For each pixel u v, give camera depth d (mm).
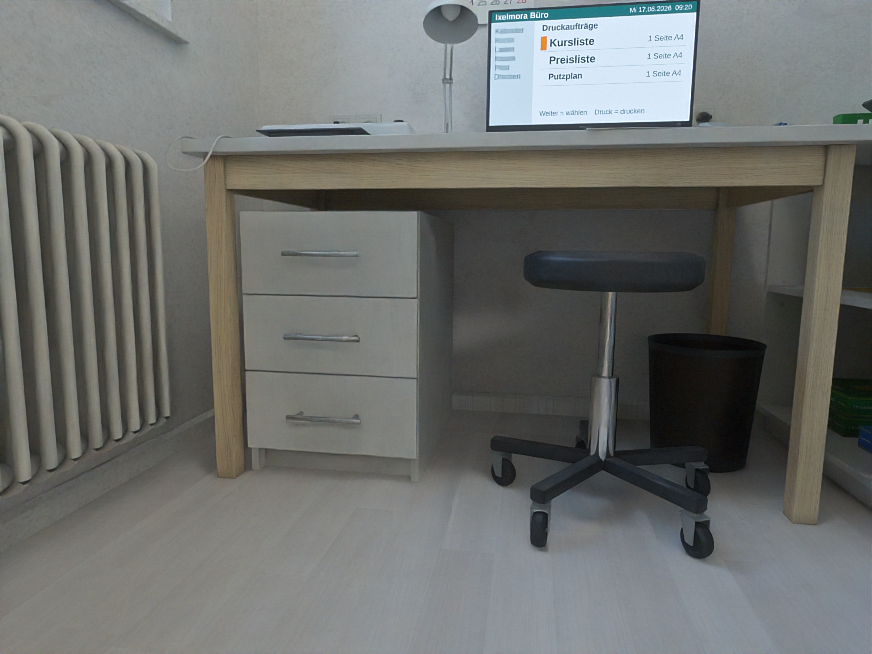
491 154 1094
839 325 1602
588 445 1152
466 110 1726
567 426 1674
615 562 944
